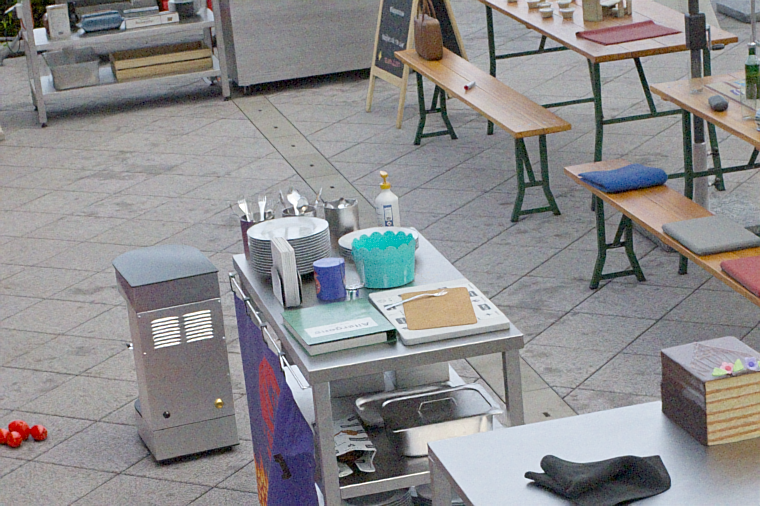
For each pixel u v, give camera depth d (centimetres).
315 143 1171.7
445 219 1001.6
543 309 862.1
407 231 656.4
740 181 1018.0
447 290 605.3
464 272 919.3
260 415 654.7
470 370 800.6
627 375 780.0
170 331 721.1
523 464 300.0
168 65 1293.4
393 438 590.5
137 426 759.6
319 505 645.4
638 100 1199.6
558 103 1159.1
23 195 1121.8
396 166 1106.2
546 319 849.2
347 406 631.8
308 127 1210.3
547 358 805.4
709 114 822.3
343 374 561.3
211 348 728.0
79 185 1131.0
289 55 1297.8
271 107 1270.1
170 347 722.9
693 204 812.8
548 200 987.6
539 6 1060.2
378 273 618.7
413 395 605.8
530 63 1322.4
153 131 1238.2
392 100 1257.5
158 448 732.8
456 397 602.3
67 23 1273.0
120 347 865.2
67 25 1273.4
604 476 286.8
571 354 807.2
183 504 703.1
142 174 1140.9
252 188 1090.5
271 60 1296.0
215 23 1281.2
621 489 287.5
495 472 298.2
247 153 1164.1
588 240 947.6
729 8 1405.2
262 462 669.0
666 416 312.3
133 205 1080.5
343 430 593.7
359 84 1309.4
